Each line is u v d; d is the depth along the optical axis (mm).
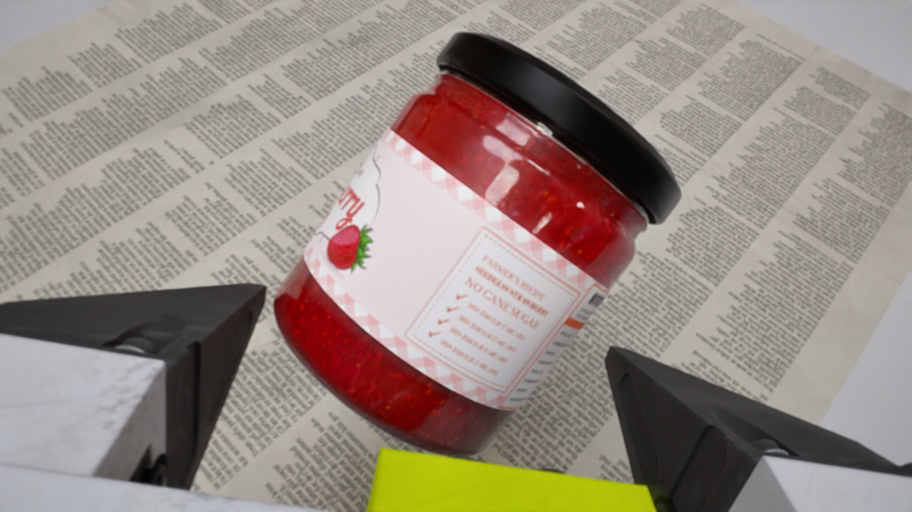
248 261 288
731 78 387
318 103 349
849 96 385
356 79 363
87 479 62
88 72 351
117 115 334
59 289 273
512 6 413
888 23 435
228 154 324
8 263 279
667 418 120
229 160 321
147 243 290
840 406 267
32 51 358
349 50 377
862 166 351
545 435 251
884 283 306
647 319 285
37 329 87
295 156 326
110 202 301
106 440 68
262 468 237
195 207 303
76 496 60
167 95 345
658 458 121
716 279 300
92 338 88
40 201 299
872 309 296
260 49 372
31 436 66
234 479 234
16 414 69
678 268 302
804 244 316
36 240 287
